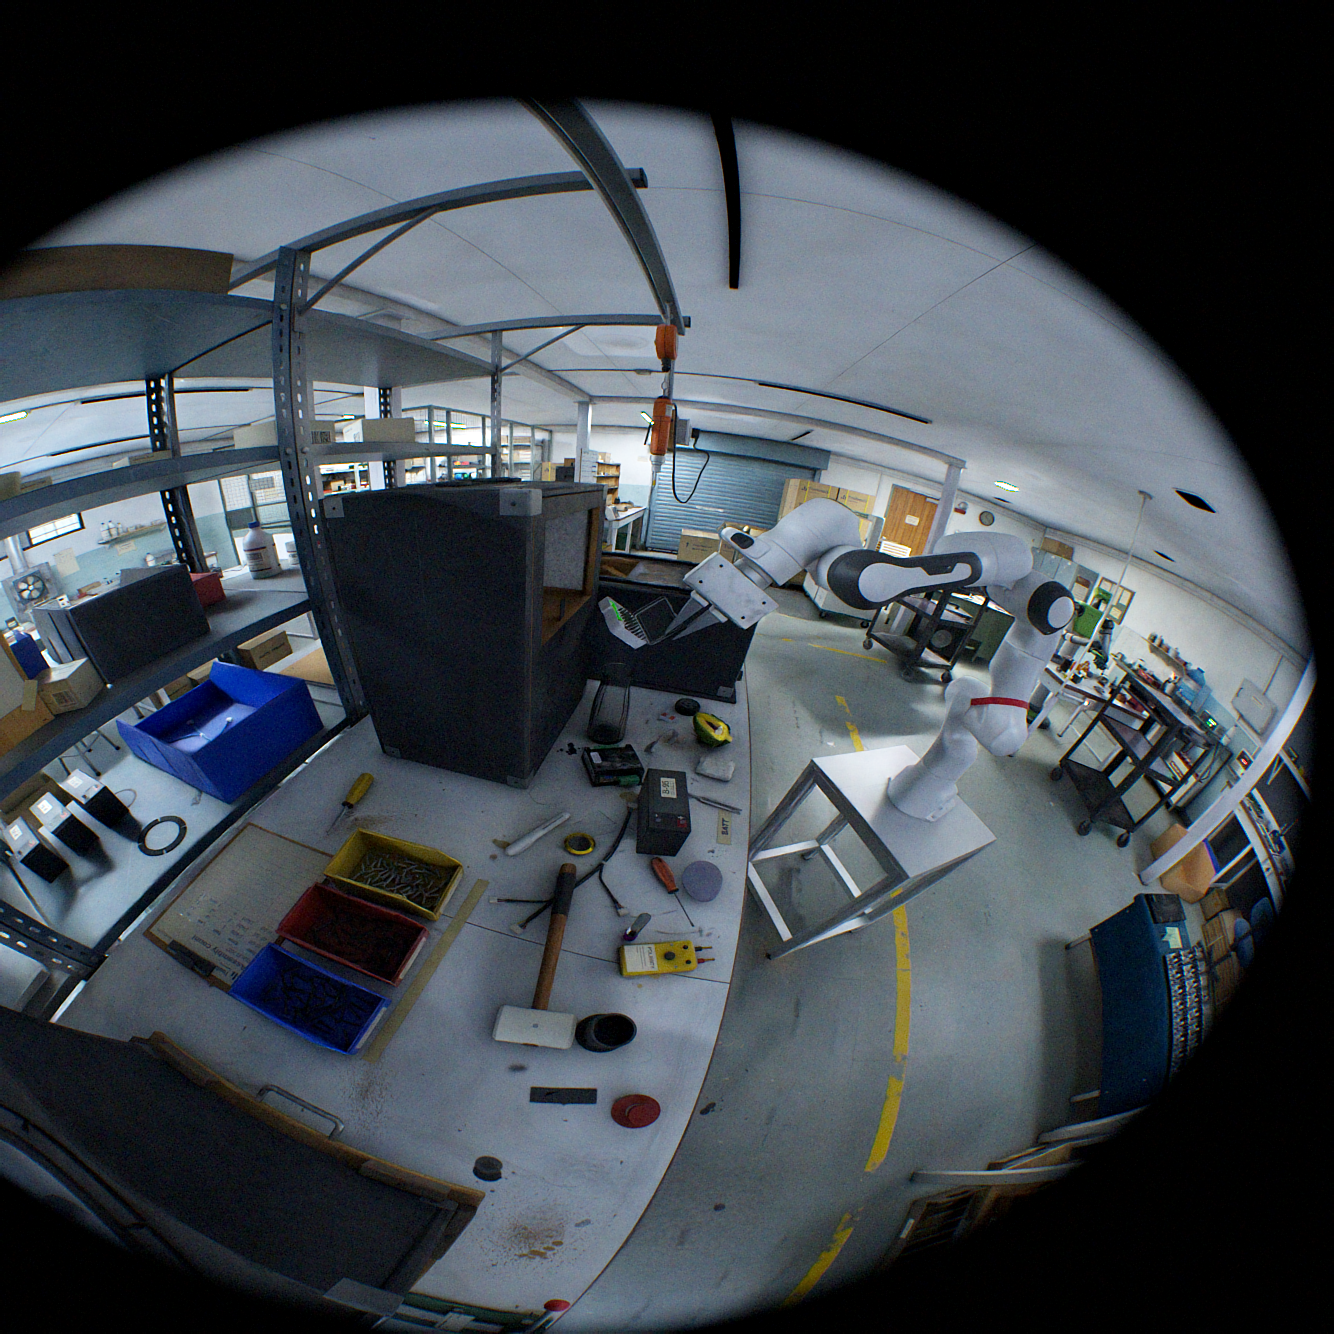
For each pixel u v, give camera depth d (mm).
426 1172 226
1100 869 1055
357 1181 162
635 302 873
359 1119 285
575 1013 441
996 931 1000
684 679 1085
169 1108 152
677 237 382
